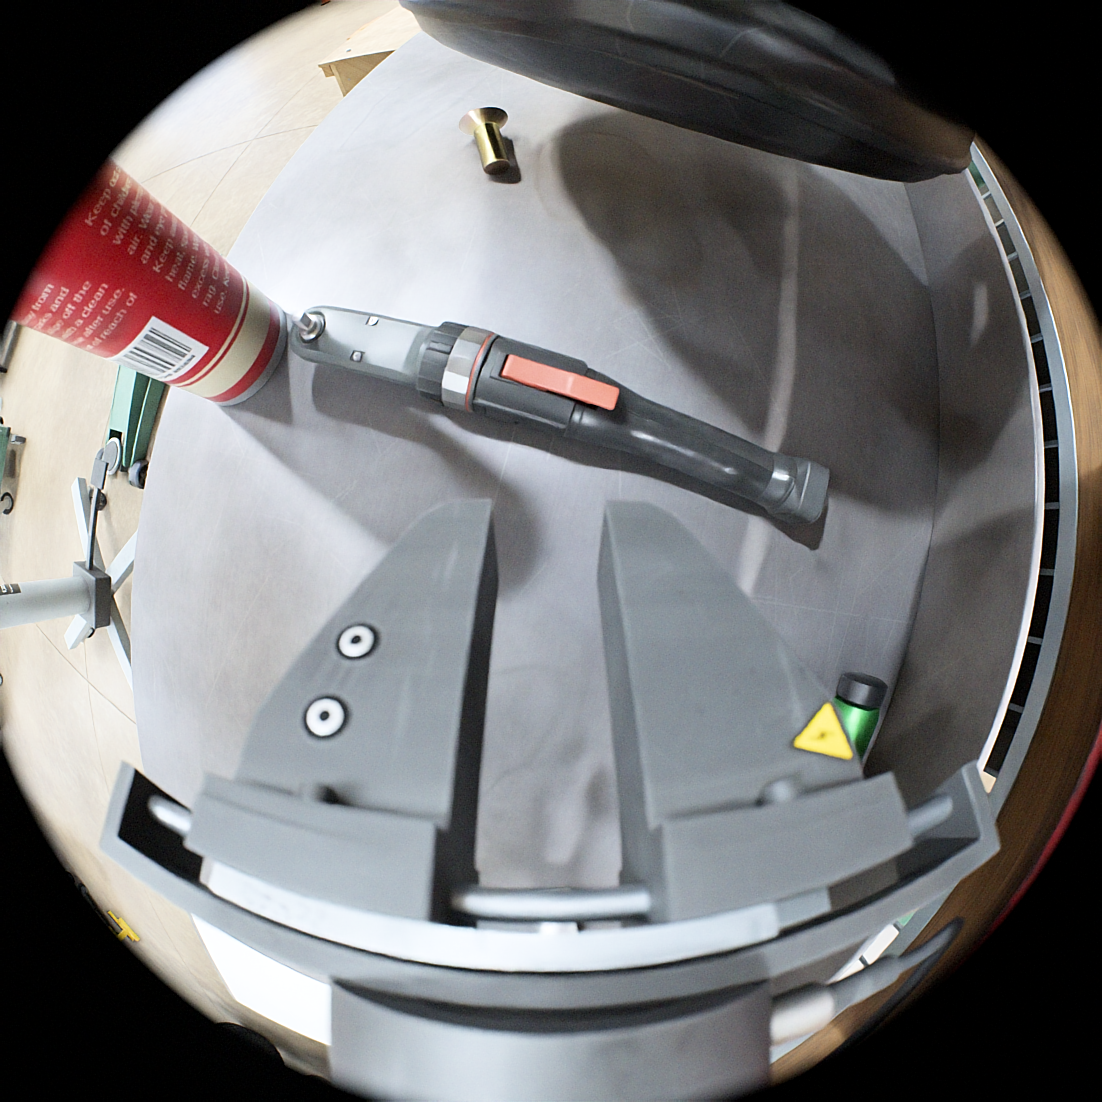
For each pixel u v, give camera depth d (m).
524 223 0.204
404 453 0.204
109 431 0.899
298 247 0.199
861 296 0.210
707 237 0.207
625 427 0.178
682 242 0.206
